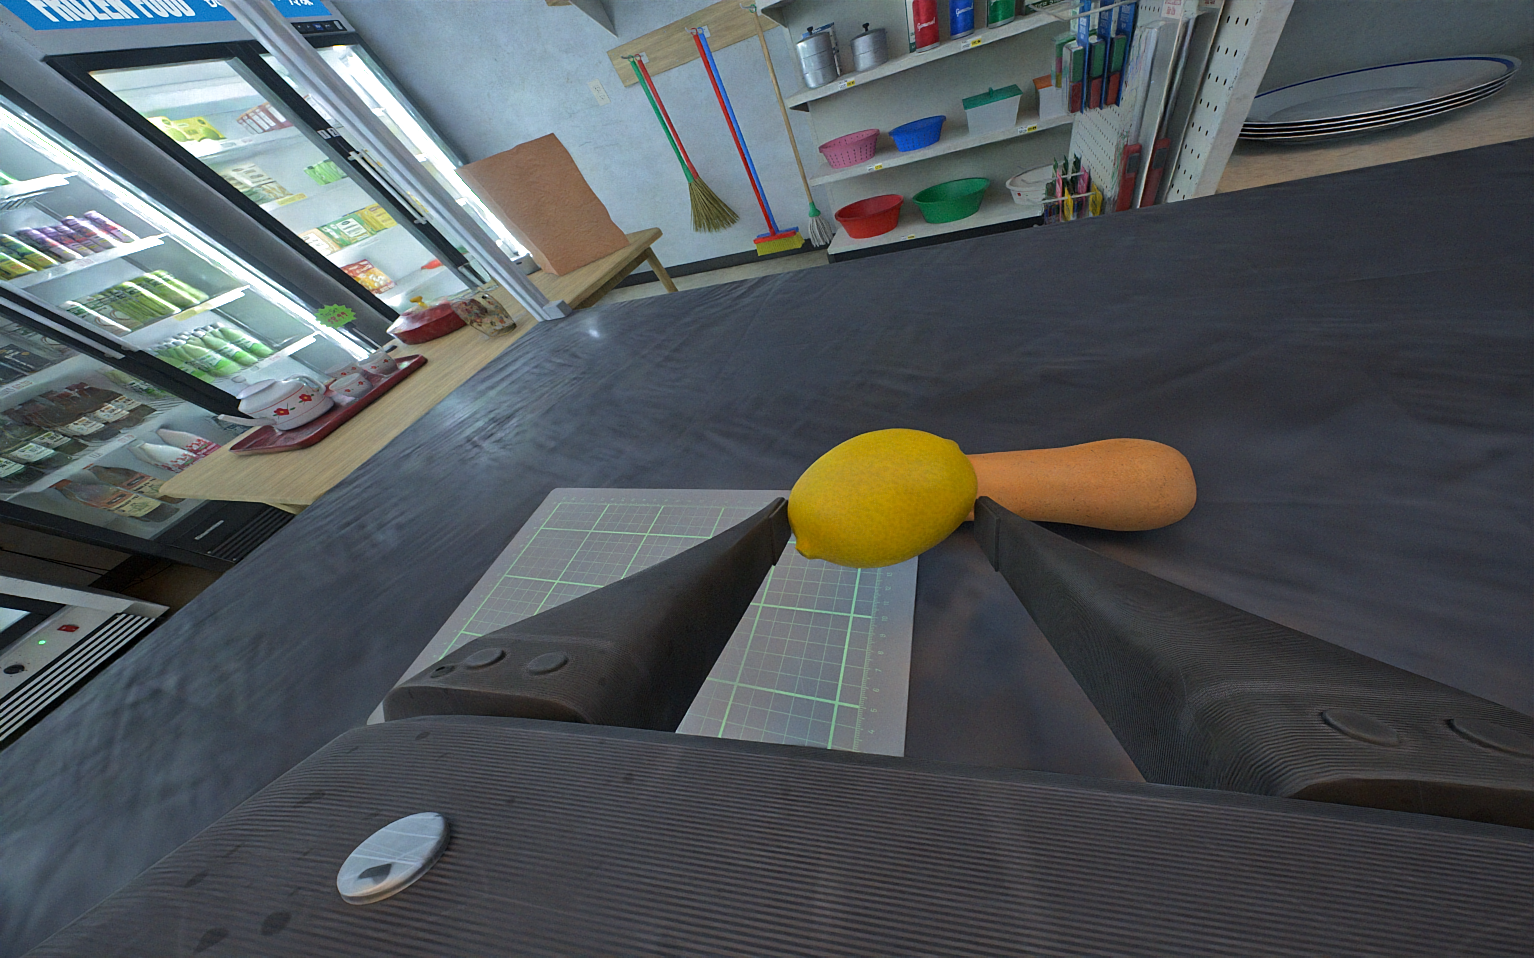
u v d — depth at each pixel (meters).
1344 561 0.195
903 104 2.106
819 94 1.880
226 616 0.395
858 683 0.211
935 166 2.303
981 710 0.192
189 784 0.276
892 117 2.158
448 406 0.614
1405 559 0.190
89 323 1.532
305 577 0.406
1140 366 0.314
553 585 0.311
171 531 1.717
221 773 0.275
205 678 0.343
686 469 0.369
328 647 0.331
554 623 0.071
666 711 0.069
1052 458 0.220
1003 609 0.220
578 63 2.259
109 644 1.634
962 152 2.227
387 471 0.519
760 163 2.504
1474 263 0.299
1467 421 0.225
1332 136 0.527
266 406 0.923
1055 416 0.302
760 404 0.409
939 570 0.244
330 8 2.158
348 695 0.293
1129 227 0.461
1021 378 0.338
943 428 0.322
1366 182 0.403
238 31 1.884
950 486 0.136
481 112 2.554
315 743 0.273
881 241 2.363
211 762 0.283
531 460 0.448
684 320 0.607
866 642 0.224
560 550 0.335
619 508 0.352
